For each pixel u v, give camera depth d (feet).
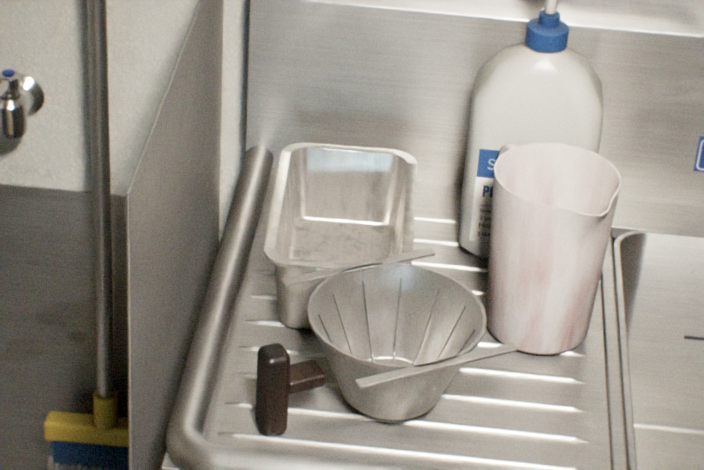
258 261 6.791
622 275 7.198
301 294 6.296
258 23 7.039
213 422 5.952
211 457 5.659
